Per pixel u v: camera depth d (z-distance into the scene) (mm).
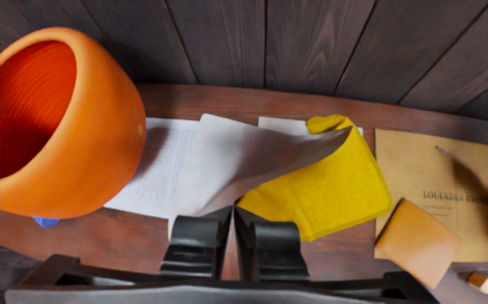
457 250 308
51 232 393
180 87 453
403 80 353
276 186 361
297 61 363
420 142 382
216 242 102
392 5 235
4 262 976
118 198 401
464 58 275
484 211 338
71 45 229
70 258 82
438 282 305
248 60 377
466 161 365
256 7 277
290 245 101
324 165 377
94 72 220
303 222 344
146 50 379
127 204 396
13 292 59
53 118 364
